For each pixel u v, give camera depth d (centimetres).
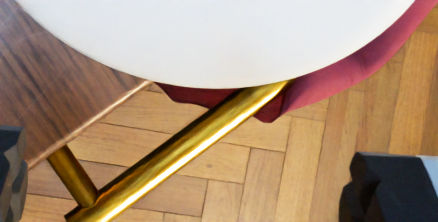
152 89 118.2
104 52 22.0
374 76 127.7
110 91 26.2
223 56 21.3
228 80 22.0
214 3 19.8
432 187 10.0
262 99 34.7
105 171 116.0
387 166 10.3
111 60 22.2
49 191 113.8
